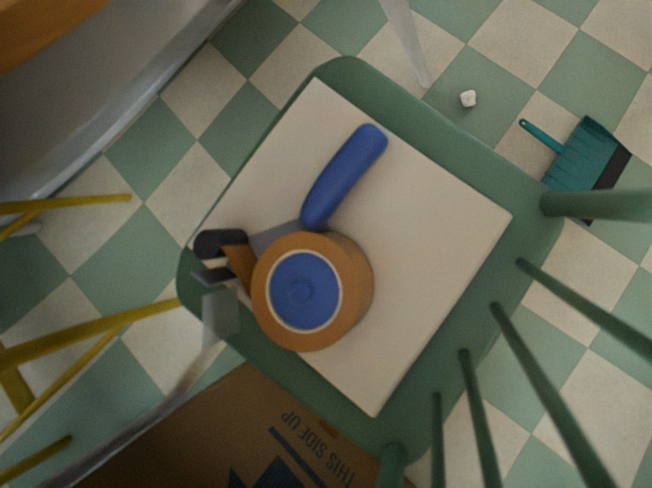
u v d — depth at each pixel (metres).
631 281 0.767
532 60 0.960
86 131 0.828
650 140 0.883
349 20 1.007
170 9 0.253
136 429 0.598
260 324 0.290
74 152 0.832
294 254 0.316
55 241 0.789
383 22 1.003
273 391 0.614
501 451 0.645
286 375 0.337
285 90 0.934
